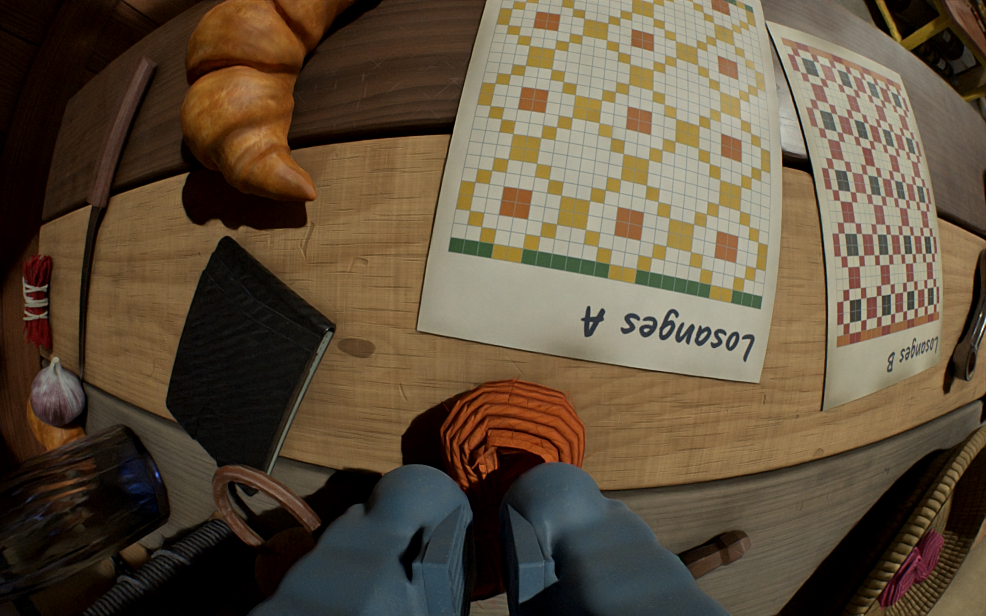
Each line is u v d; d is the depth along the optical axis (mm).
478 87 133
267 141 114
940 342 120
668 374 133
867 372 126
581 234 133
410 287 137
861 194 124
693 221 130
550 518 79
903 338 123
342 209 138
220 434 132
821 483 129
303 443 142
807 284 129
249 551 133
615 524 78
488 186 134
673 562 58
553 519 79
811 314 129
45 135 186
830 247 126
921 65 114
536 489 87
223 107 96
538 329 134
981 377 116
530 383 125
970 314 118
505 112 133
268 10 95
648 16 128
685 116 129
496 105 133
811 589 130
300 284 140
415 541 75
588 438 135
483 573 115
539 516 80
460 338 137
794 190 128
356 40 136
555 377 135
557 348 134
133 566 161
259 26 94
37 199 202
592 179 132
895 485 125
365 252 138
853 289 126
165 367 146
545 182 133
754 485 133
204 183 142
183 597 79
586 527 77
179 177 144
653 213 131
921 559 97
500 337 135
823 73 123
